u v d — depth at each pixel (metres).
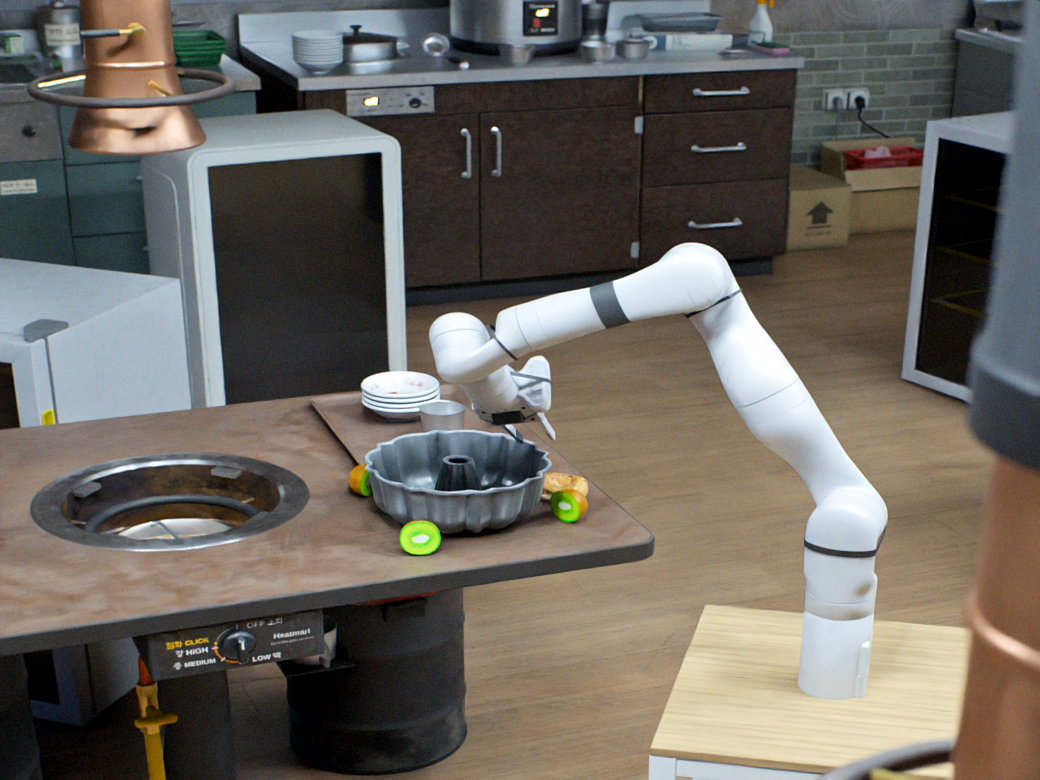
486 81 5.735
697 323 2.500
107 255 5.569
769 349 2.477
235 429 3.134
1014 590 0.742
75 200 5.456
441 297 6.083
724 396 5.348
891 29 7.020
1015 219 0.684
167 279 3.501
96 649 3.487
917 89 7.185
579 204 6.050
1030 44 0.660
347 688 3.306
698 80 6.014
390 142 4.671
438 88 5.684
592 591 4.133
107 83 2.491
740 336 2.480
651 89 5.964
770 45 6.109
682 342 5.794
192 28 5.822
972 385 0.731
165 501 2.973
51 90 5.255
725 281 2.417
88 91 2.511
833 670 2.606
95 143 2.508
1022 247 0.682
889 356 5.732
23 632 2.430
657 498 4.634
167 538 2.966
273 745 3.479
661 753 2.497
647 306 2.421
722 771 2.498
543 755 3.478
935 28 7.093
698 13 6.590
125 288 3.440
